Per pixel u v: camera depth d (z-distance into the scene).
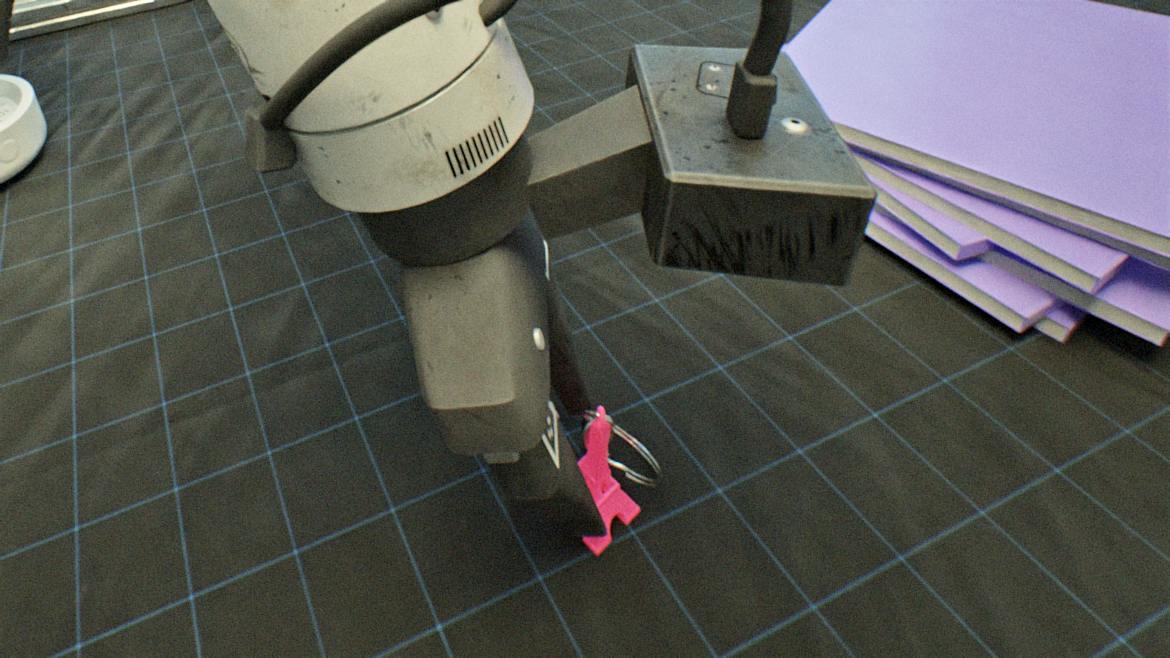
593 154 0.205
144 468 0.306
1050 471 0.273
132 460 0.310
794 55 0.425
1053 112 0.359
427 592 0.257
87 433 0.323
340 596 0.259
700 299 0.355
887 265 0.363
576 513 0.244
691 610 0.246
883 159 0.366
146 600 0.263
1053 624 0.234
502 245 0.212
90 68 0.617
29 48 0.660
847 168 0.173
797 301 0.349
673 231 0.183
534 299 0.223
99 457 0.312
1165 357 0.308
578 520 0.251
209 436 0.316
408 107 0.185
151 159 0.496
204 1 0.716
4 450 0.319
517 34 0.602
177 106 0.552
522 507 0.279
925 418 0.295
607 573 0.257
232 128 0.520
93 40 0.663
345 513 0.283
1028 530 0.257
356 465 0.299
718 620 0.243
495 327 0.199
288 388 0.333
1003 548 0.253
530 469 0.209
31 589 0.270
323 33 0.176
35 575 0.274
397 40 0.177
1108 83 0.376
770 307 0.348
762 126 0.183
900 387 0.307
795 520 0.267
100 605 0.263
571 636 0.242
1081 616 0.235
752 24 0.581
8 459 0.315
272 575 0.266
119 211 0.452
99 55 0.636
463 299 0.205
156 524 0.286
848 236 0.172
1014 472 0.274
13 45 0.669
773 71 0.212
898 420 0.295
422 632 0.247
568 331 0.290
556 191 0.212
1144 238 0.294
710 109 0.198
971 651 0.230
